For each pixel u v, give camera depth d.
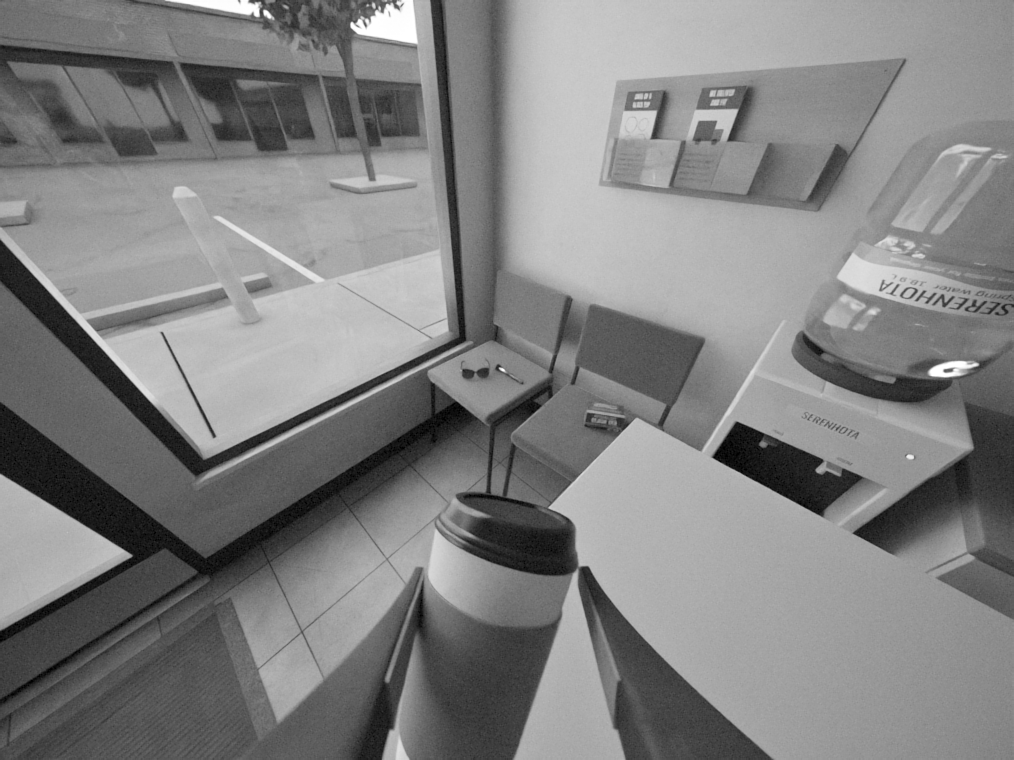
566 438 1.174
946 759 0.312
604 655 0.109
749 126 0.808
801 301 0.892
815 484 0.800
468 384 1.413
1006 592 0.523
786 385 0.654
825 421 0.637
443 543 0.130
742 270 0.950
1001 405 0.743
